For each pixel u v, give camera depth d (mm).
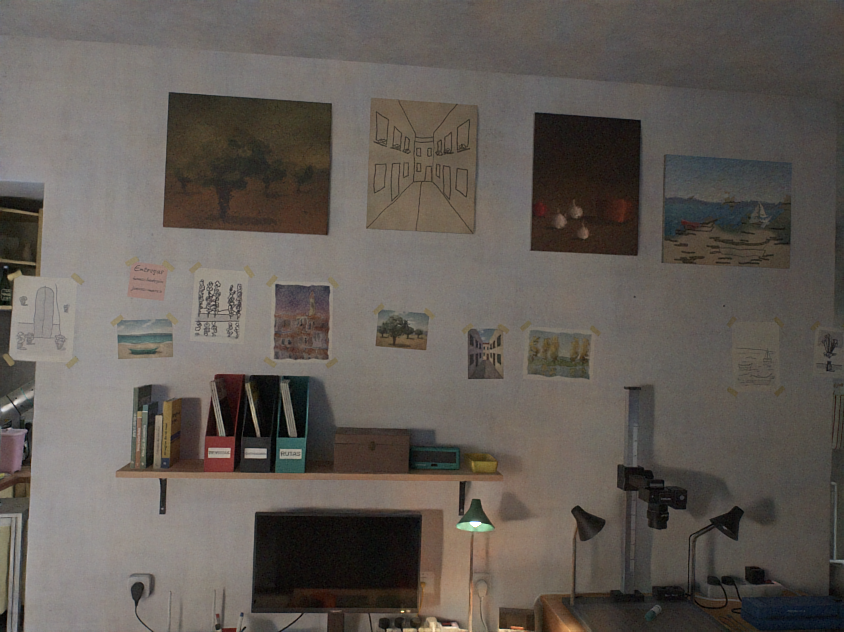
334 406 2475
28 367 4713
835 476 5384
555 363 2571
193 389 2420
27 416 4705
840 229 5439
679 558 2610
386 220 2494
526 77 2586
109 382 2388
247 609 2423
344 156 2500
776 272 2683
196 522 2410
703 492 2627
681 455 2621
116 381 2391
